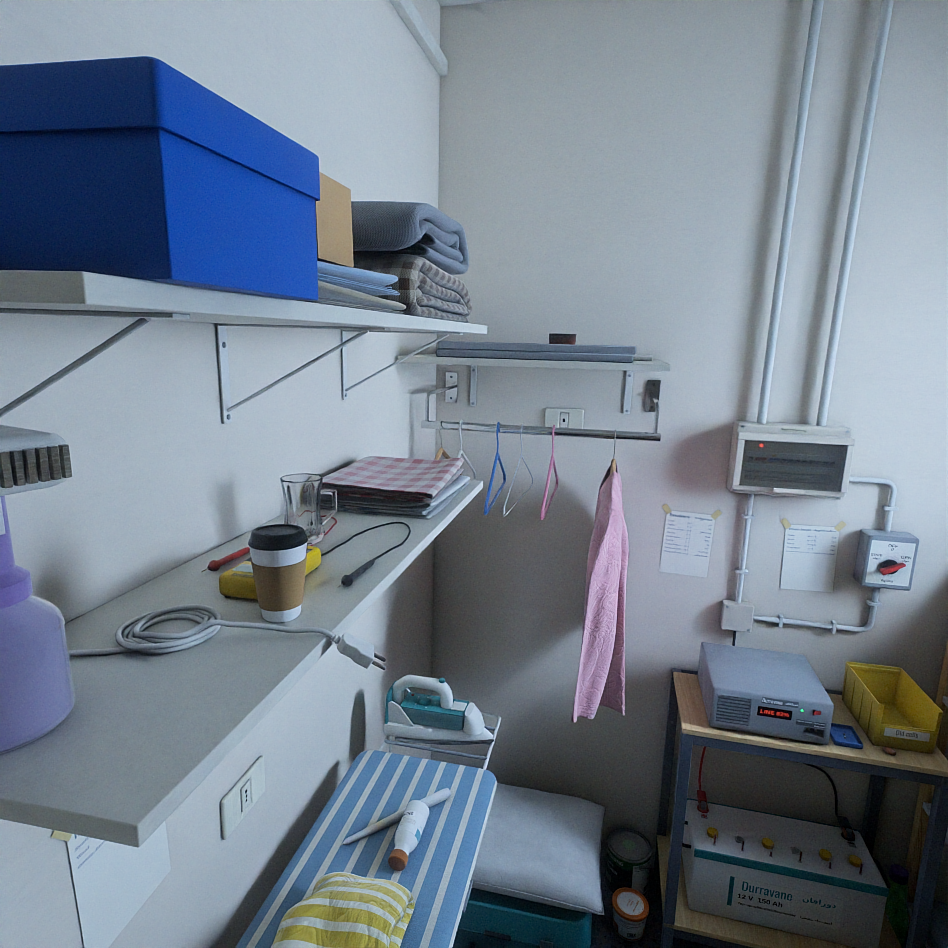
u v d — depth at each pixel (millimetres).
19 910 702
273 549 701
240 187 450
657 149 1829
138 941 892
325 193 736
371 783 1399
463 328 1209
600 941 2011
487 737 1561
